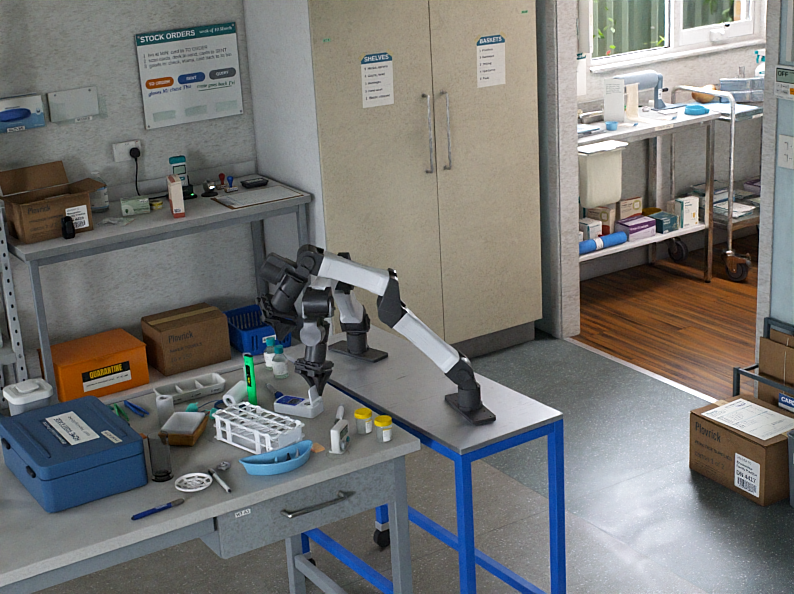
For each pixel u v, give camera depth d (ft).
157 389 12.473
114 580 14.578
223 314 18.278
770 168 16.246
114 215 17.609
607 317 21.487
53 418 11.120
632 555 14.445
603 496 15.755
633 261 23.851
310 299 11.599
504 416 11.746
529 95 19.278
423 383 12.562
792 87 15.651
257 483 10.685
